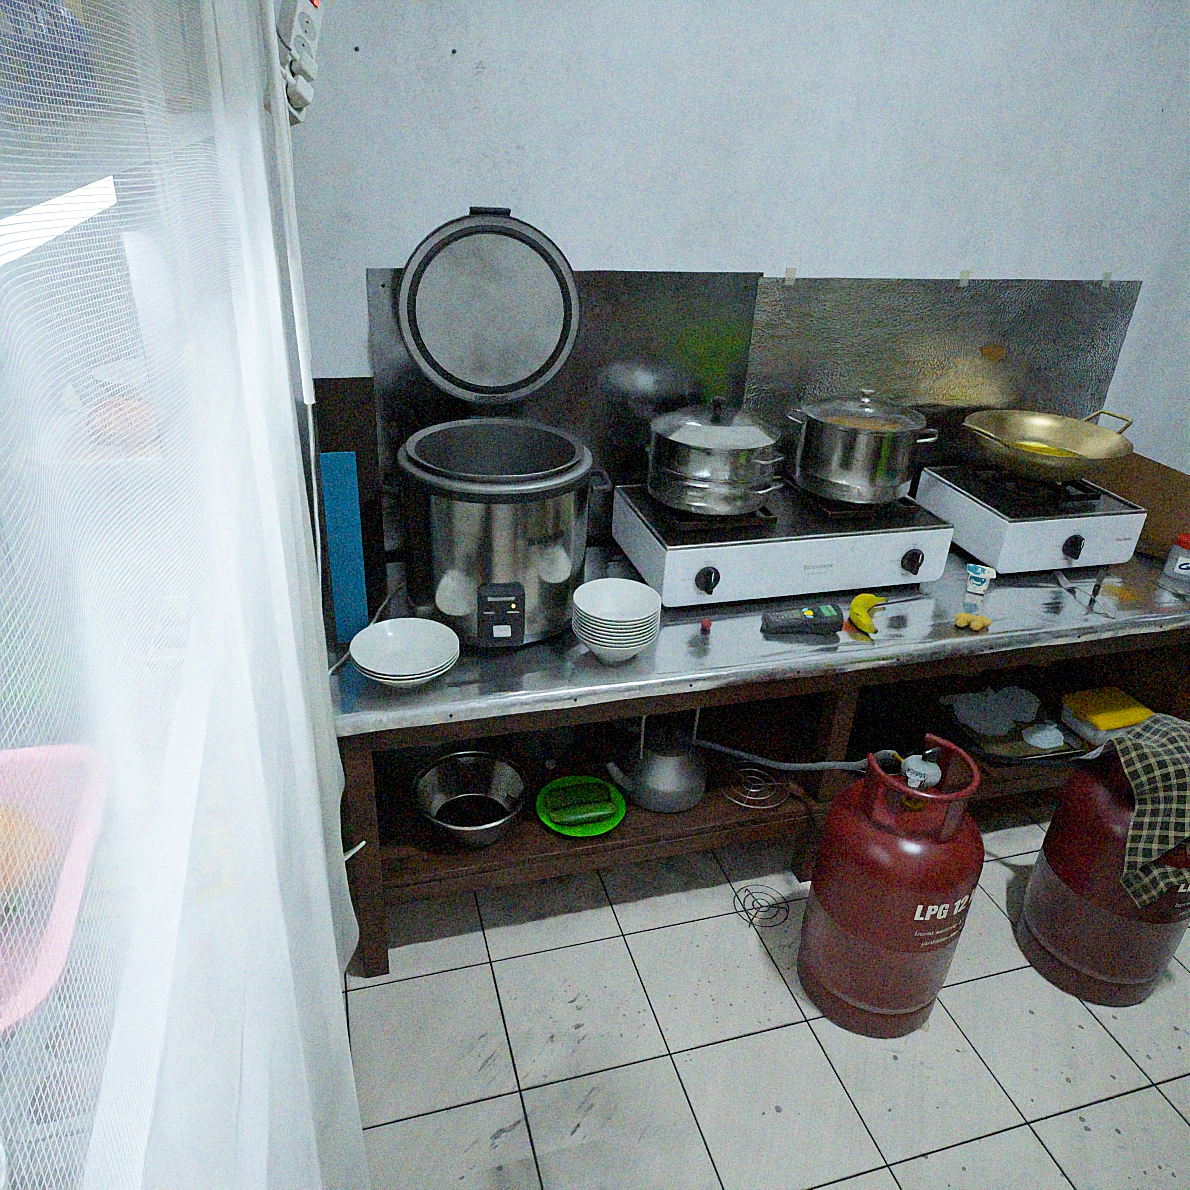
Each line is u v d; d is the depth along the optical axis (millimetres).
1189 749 1731
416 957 1938
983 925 2100
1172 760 1705
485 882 1866
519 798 1938
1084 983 1909
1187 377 2568
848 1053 1789
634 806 2029
